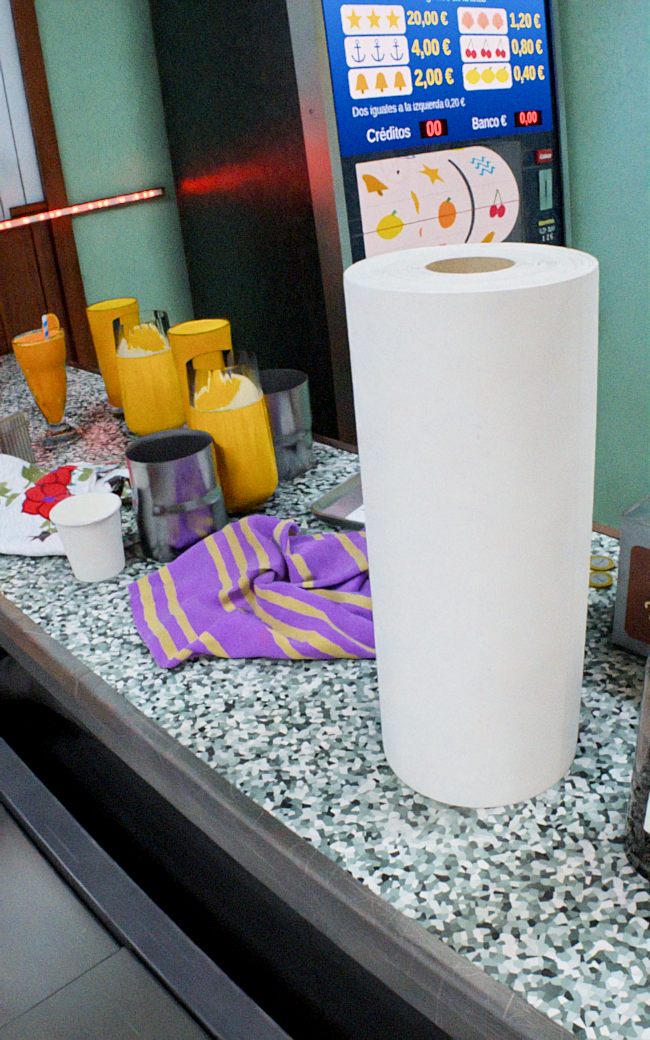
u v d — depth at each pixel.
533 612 0.407
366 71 1.297
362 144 1.331
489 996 0.359
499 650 0.414
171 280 1.706
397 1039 0.680
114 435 1.059
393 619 0.437
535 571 0.397
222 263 1.591
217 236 1.571
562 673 0.436
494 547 0.388
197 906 0.945
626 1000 0.347
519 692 0.427
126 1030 0.582
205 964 0.625
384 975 0.408
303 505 0.826
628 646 0.568
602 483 2.011
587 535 0.417
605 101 1.624
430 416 0.367
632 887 0.401
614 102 1.611
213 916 0.915
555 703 0.442
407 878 0.426
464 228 1.568
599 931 0.381
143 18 1.489
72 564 0.733
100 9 1.429
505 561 0.392
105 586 0.726
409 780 0.482
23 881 0.740
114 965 0.635
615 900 0.396
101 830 1.140
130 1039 0.575
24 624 0.683
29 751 1.290
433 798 0.473
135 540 0.797
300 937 0.745
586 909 0.394
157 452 0.782
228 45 1.347
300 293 1.460
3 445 0.964
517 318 0.341
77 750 1.061
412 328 0.353
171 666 0.606
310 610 0.609
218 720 0.555
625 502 1.980
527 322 0.343
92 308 1.058
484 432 0.363
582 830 0.439
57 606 0.704
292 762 0.513
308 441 0.888
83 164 1.506
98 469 0.936
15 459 0.912
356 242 1.376
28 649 0.669
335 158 1.289
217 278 1.621
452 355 0.351
